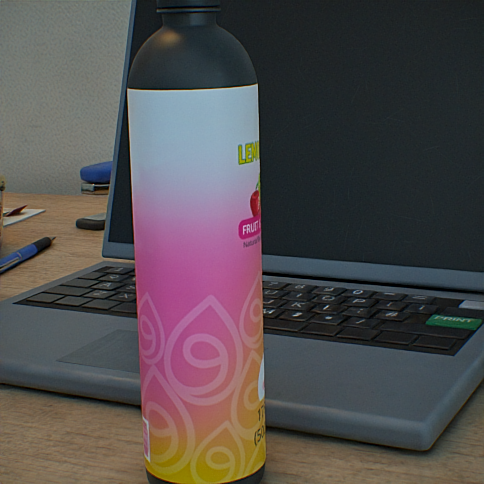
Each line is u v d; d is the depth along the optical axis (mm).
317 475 462
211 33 411
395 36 726
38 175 1257
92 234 993
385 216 715
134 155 422
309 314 644
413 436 475
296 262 740
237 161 414
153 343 430
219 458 433
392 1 730
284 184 751
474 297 676
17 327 642
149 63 408
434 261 696
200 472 433
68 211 1116
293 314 645
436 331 602
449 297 678
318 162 741
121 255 805
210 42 407
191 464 433
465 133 697
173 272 418
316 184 740
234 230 418
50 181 1251
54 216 1091
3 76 1249
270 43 768
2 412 548
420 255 701
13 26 1229
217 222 414
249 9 779
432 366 548
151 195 416
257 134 426
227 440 433
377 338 593
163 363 428
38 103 1237
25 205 1161
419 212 704
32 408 553
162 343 427
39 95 1234
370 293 687
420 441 474
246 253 424
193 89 402
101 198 1190
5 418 540
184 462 433
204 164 408
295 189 746
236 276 422
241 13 782
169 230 415
